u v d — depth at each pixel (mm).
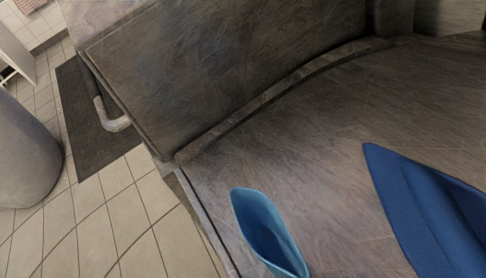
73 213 1508
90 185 1580
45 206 1615
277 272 439
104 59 485
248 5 543
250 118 646
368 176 532
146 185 1437
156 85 553
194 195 571
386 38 678
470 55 635
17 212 1680
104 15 480
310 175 541
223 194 562
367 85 616
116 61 495
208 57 568
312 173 542
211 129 669
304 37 649
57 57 2797
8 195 1481
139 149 1616
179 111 611
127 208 1398
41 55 2977
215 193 568
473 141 554
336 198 522
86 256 1359
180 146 671
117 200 1448
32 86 2613
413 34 704
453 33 710
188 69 564
